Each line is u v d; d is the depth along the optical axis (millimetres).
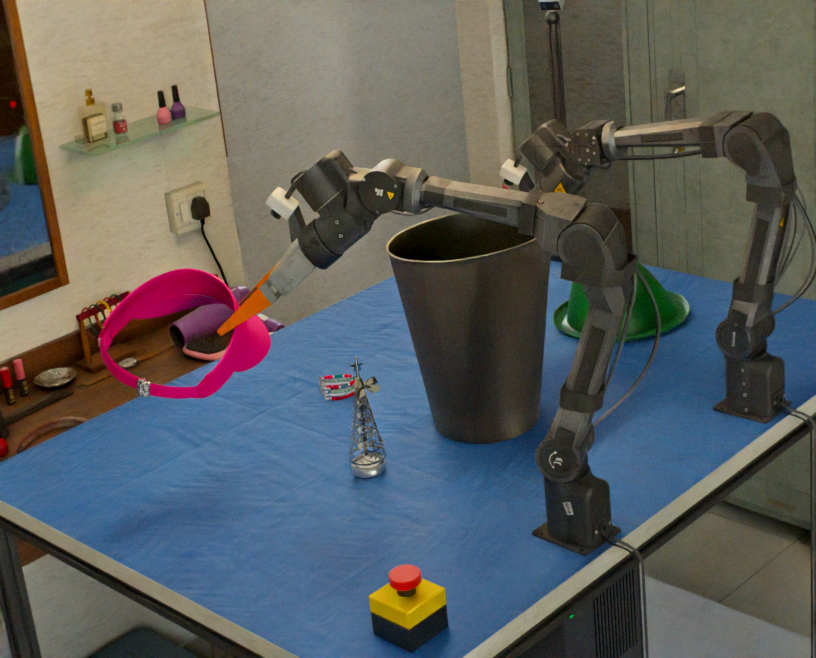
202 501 2217
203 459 2343
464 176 5411
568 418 1927
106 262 3051
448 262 2156
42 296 2959
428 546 2032
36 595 3082
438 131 5272
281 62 4712
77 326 3031
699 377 2424
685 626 2985
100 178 3004
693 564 3620
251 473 2283
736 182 3391
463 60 3834
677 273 2849
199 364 2956
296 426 2416
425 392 2482
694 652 2903
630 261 1892
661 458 2189
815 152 3217
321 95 4855
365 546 2049
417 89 5160
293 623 1895
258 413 2476
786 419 2269
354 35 4908
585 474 1979
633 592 2817
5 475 2365
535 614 1883
